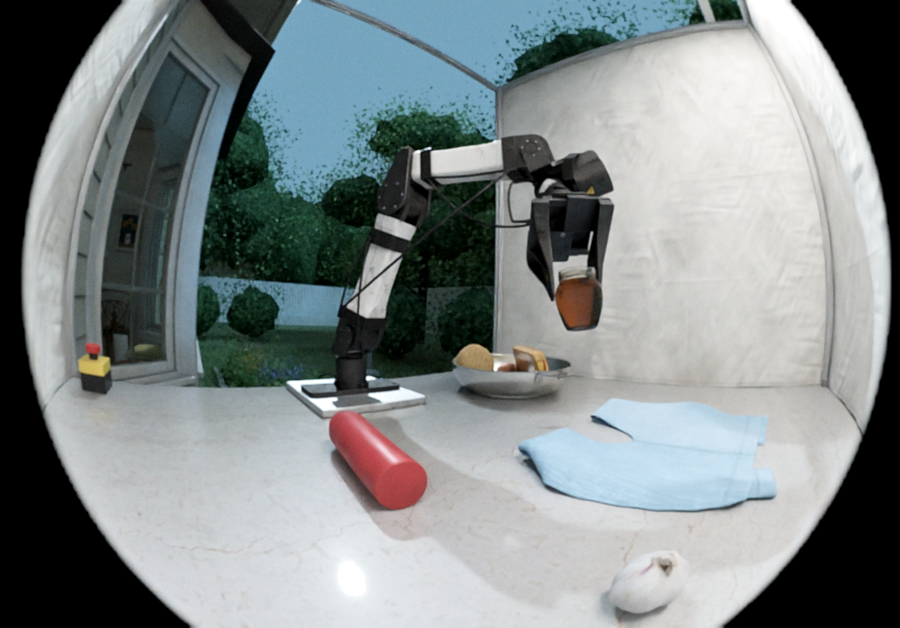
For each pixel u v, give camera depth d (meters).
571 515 0.243
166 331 1.015
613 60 0.863
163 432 0.285
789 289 0.501
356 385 0.624
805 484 0.128
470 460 0.381
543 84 1.067
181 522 0.143
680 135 0.724
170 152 1.948
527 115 1.115
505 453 0.402
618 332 0.849
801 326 0.465
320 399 0.553
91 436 0.164
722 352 0.629
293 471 0.300
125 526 0.083
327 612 0.113
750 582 0.059
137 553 0.063
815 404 0.305
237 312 6.741
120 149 0.648
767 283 0.555
